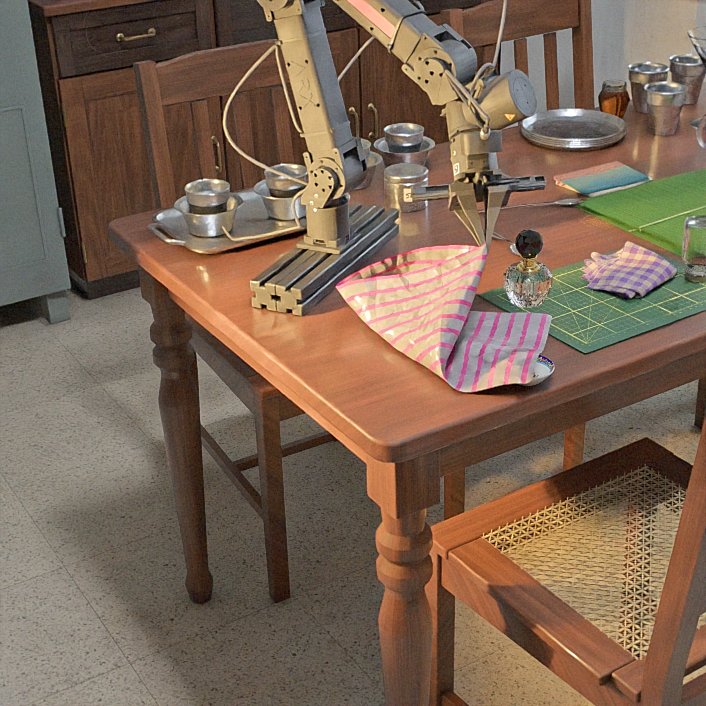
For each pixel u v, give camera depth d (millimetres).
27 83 3110
